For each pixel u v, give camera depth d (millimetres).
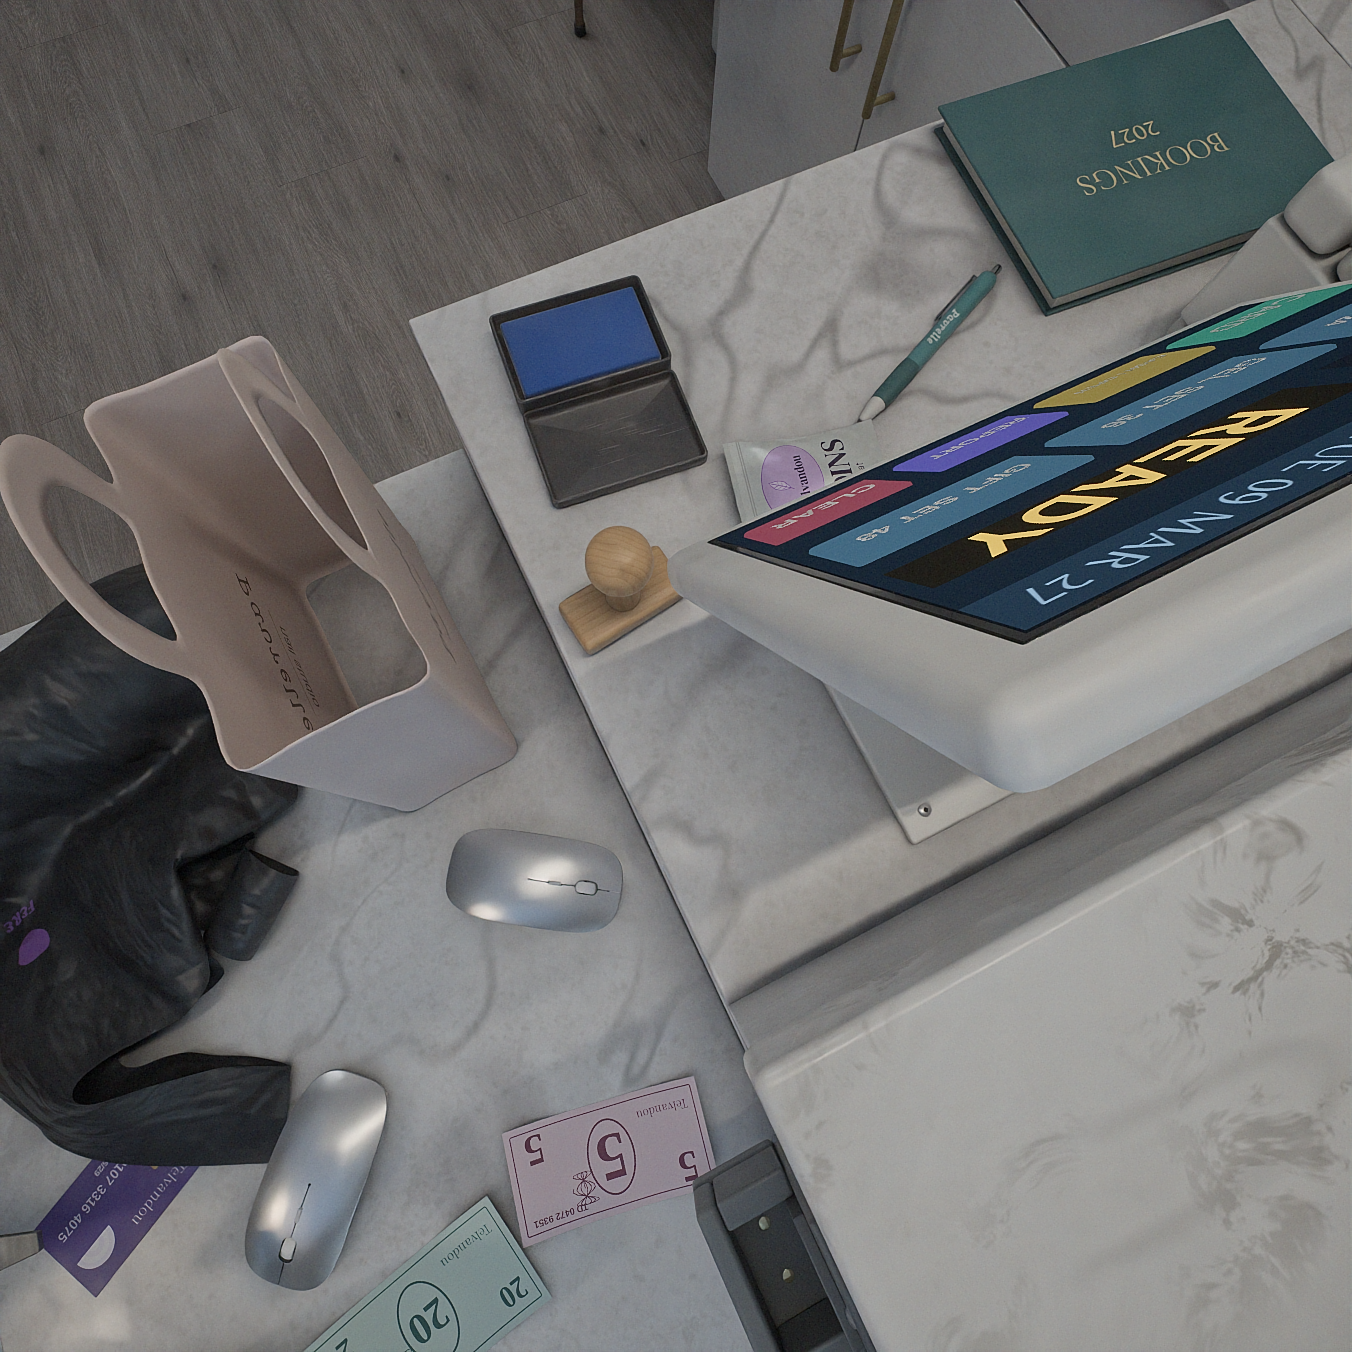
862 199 482
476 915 486
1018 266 470
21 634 541
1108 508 158
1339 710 340
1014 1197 169
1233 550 123
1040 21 729
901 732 391
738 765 391
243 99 1615
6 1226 452
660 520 424
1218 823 192
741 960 368
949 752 124
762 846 382
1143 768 397
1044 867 323
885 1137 171
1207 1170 171
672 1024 490
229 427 392
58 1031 438
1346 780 194
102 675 470
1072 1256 166
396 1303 448
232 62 1639
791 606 180
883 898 377
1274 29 528
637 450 431
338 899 503
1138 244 457
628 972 497
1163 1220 168
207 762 503
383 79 1639
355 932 498
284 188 1562
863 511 231
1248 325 261
